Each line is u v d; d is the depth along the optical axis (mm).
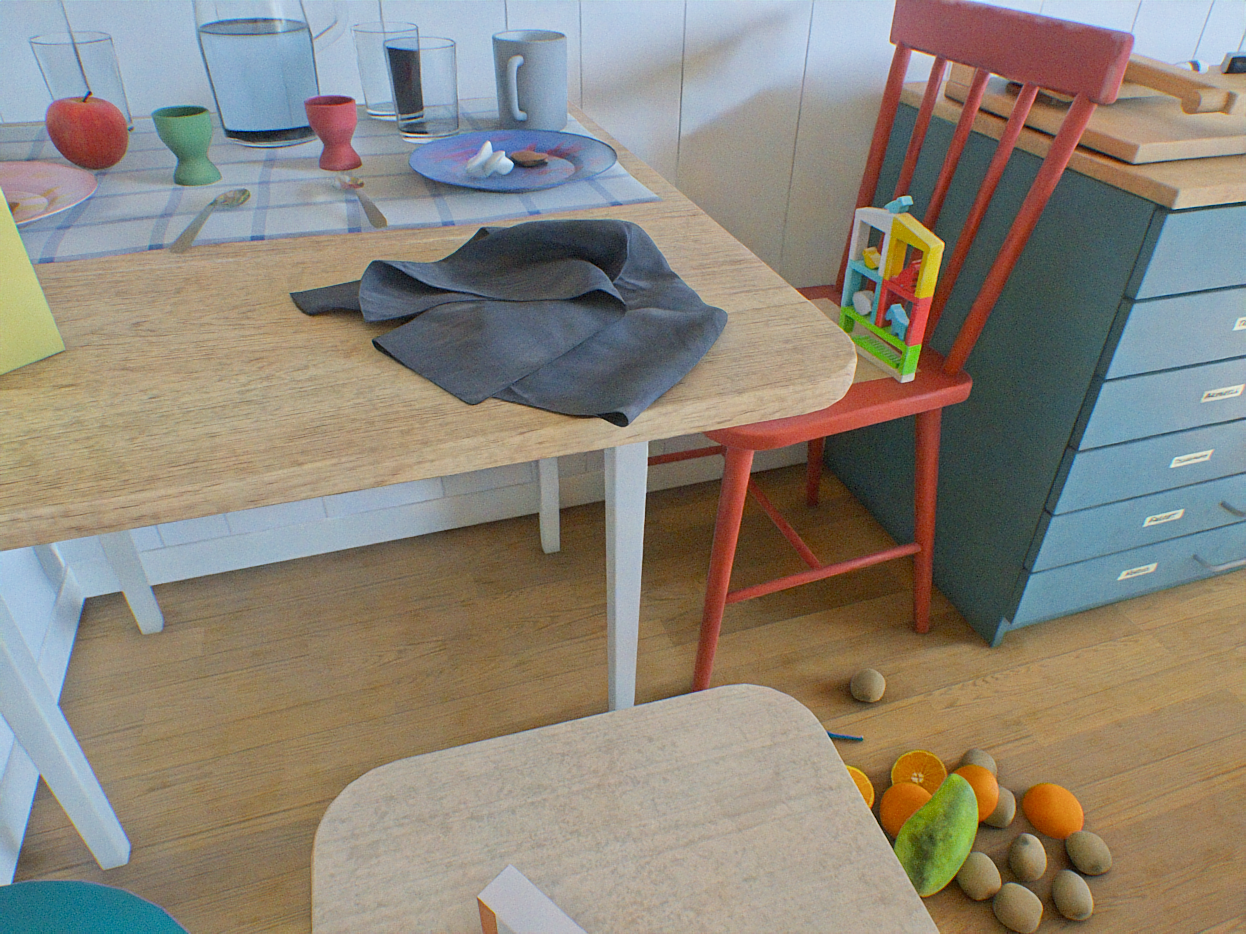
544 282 598
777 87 1304
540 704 1236
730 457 1054
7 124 964
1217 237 976
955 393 1104
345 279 629
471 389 499
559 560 1492
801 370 531
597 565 1483
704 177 1346
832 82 1328
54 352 525
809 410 528
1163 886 1031
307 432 463
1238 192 942
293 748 1167
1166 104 1138
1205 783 1149
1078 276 1059
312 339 551
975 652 1335
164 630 1340
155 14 1011
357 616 1373
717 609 1162
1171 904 1013
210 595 1406
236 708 1220
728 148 1333
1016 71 999
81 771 939
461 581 1444
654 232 720
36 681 865
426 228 717
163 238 685
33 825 1068
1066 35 926
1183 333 1049
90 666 1278
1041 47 959
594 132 984
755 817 599
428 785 615
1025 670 1306
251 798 1104
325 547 1490
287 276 631
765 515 1607
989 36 1028
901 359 1094
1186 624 1393
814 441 1519
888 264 1073
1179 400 1120
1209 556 1368
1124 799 1127
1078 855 1029
